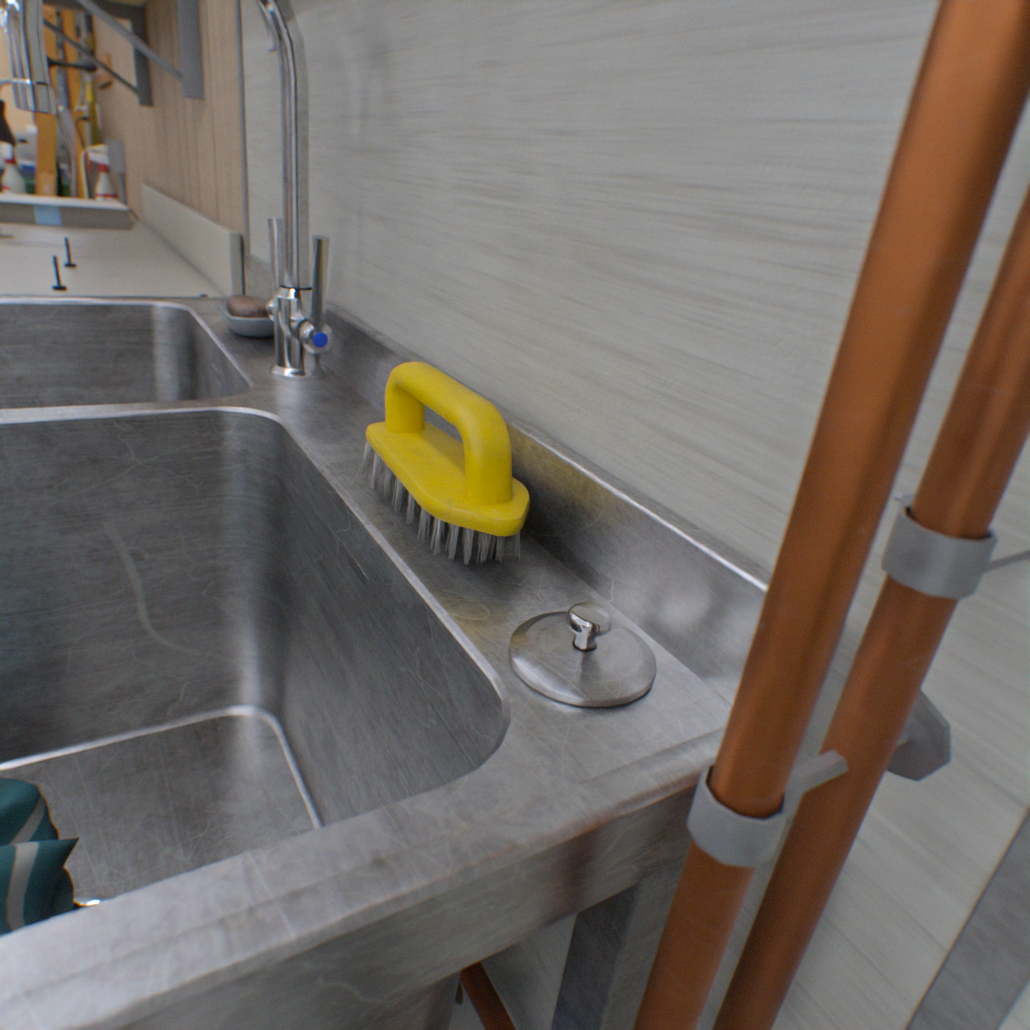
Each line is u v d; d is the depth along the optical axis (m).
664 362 0.347
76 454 0.555
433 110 0.514
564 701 0.303
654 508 0.347
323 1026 0.218
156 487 0.595
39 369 0.909
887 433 0.158
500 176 0.450
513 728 0.287
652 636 0.353
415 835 0.235
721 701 0.315
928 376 0.155
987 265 0.219
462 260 0.506
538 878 0.244
